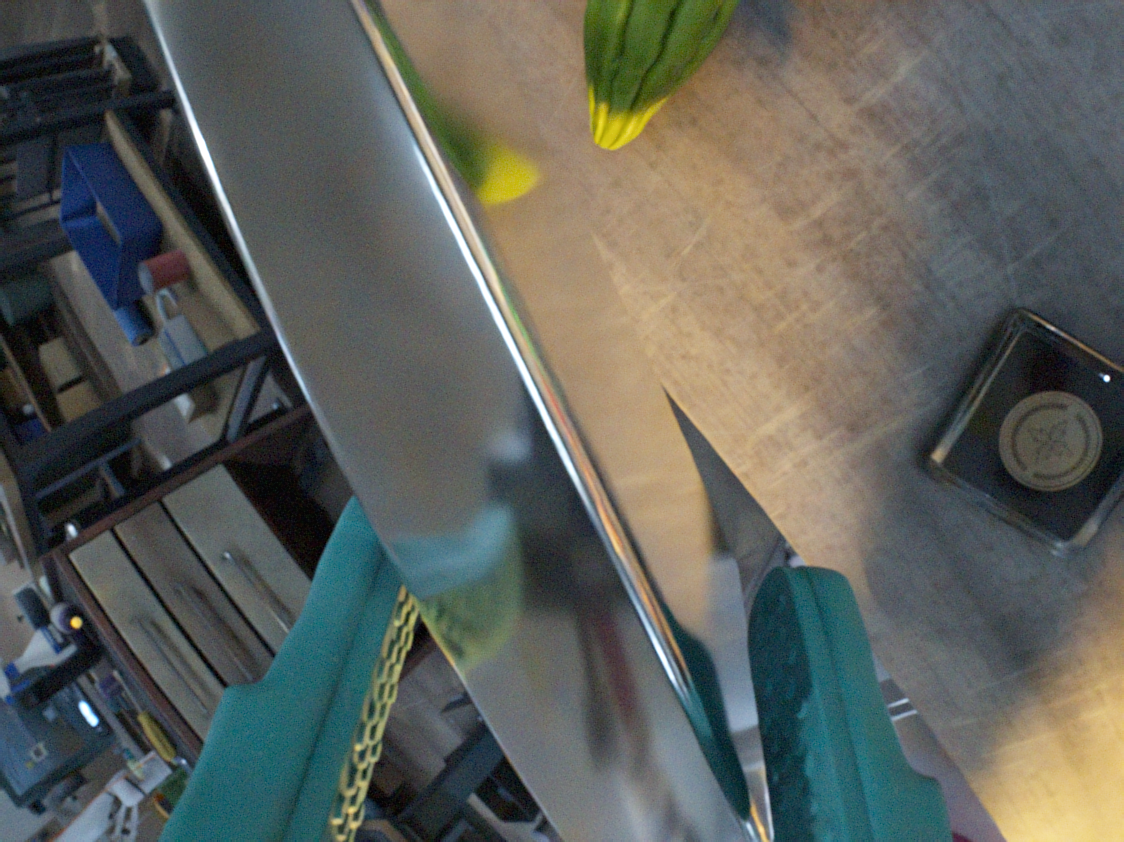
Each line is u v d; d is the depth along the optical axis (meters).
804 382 0.170
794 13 0.129
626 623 0.067
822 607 0.082
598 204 0.180
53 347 2.753
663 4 0.116
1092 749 0.159
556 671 0.070
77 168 1.351
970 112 0.118
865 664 0.076
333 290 0.064
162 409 2.336
